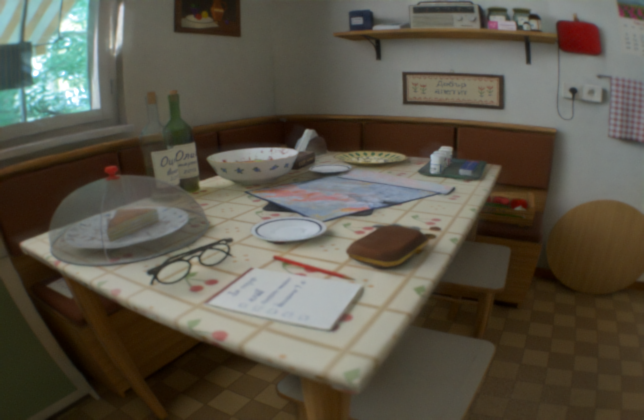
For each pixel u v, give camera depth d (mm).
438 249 568
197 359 1227
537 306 1462
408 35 1440
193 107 1535
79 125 1144
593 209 1445
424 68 1572
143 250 588
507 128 1489
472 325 1383
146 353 1051
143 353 1040
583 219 1474
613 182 1376
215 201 848
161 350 1107
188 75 1456
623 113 1185
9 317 699
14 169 867
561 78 1304
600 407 815
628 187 1345
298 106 1950
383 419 526
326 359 334
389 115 1754
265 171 928
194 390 1063
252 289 459
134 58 1203
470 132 1541
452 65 1507
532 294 1562
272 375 1155
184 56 1402
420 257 543
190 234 654
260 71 1837
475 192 868
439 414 525
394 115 1743
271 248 590
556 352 1143
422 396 575
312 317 398
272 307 419
